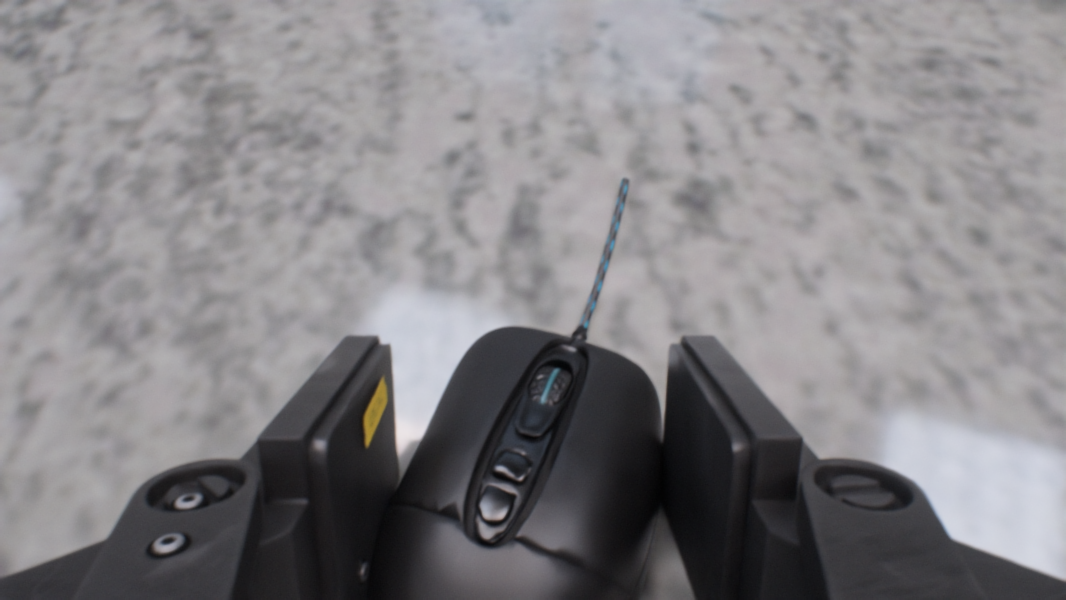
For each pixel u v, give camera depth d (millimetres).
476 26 191
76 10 203
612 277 145
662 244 149
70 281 150
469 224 154
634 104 172
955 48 179
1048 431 123
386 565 92
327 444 75
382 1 199
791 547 67
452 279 146
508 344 123
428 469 100
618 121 169
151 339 141
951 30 183
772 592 70
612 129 168
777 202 154
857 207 152
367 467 93
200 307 145
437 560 90
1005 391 128
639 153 163
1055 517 115
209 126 174
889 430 125
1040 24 184
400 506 98
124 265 151
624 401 114
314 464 74
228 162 167
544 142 166
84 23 199
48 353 140
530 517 93
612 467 102
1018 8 187
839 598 51
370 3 199
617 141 166
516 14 193
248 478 68
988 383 129
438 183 161
